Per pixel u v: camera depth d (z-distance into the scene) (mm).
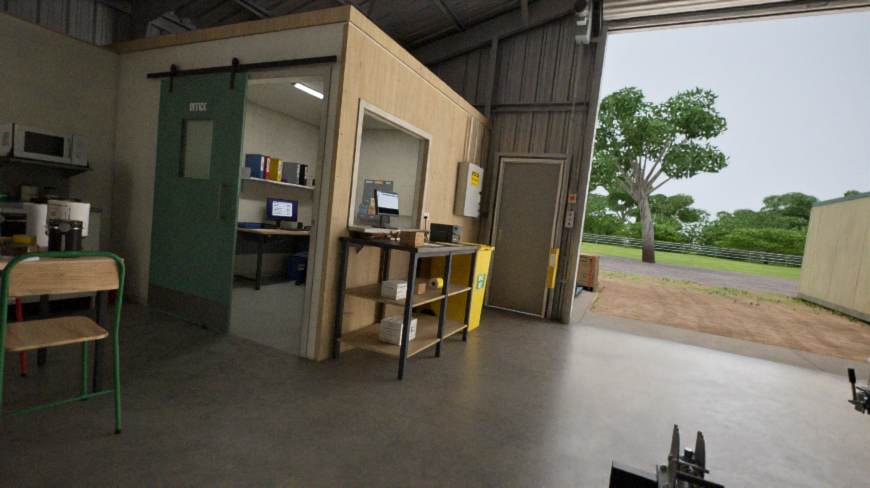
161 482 1570
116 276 1783
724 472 2072
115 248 4092
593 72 4909
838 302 8881
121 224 4040
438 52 5770
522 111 5422
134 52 3906
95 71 3862
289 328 3659
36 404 2011
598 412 2615
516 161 5403
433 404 2476
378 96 3198
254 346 3122
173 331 3259
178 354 2813
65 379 2292
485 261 4208
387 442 2012
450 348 3591
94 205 3989
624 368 3560
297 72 2987
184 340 3088
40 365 2428
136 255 3933
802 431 2663
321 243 2922
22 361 2262
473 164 4827
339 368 2874
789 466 2201
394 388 2643
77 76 3746
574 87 5130
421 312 4206
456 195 4789
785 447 2415
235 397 2297
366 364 3003
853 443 2568
